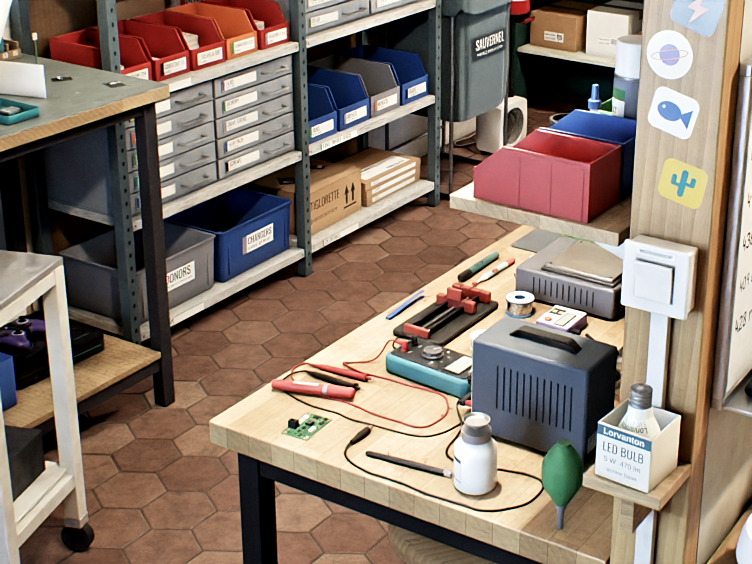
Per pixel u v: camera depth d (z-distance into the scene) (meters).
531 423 1.962
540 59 6.408
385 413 2.072
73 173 3.798
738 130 1.516
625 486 1.571
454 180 5.421
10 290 2.661
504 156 1.646
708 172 1.500
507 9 5.260
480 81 5.165
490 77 5.228
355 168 4.765
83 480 3.007
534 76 6.388
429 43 4.933
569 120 1.808
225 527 3.147
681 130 1.501
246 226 4.225
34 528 2.816
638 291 1.545
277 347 4.011
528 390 1.947
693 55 1.469
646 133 1.525
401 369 2.173
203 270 4.095
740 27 1.475
